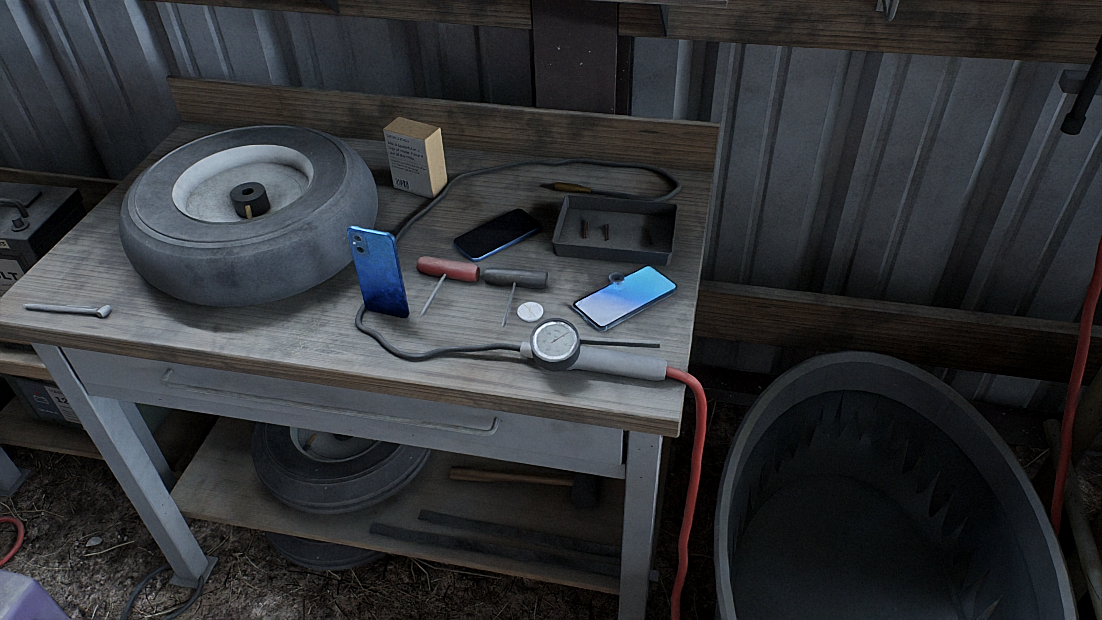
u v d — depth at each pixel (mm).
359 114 1664
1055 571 1394
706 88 1744
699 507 2030
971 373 2081
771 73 1673
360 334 1290
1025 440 2148
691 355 2242
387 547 1746
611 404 1174
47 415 2065
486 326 1295
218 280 1266
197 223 1312
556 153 1627
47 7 1935
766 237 1937
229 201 1435
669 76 1722
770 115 1739
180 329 1309
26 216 1645
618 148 1591
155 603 1888
